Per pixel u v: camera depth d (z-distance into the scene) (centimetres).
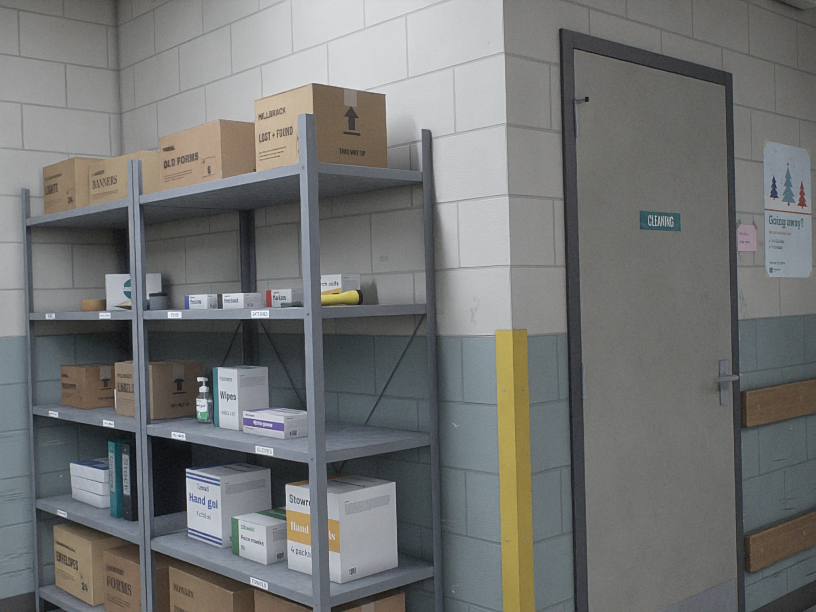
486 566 282.5
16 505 410.6
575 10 293.5
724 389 347.8
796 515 388.3
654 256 319.2
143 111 427.4
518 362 273.4
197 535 334.9
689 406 332.9
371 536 286.7
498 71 273.1
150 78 421.8
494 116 274.8
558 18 287.8
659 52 324.3
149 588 336.6
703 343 339.5
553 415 284.5
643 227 314.7
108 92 440.4
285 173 270.1
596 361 297.2
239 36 369.4
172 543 330.7
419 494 302.8
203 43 388.7
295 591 272.8
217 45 381.1
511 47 273.3
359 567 283.3
